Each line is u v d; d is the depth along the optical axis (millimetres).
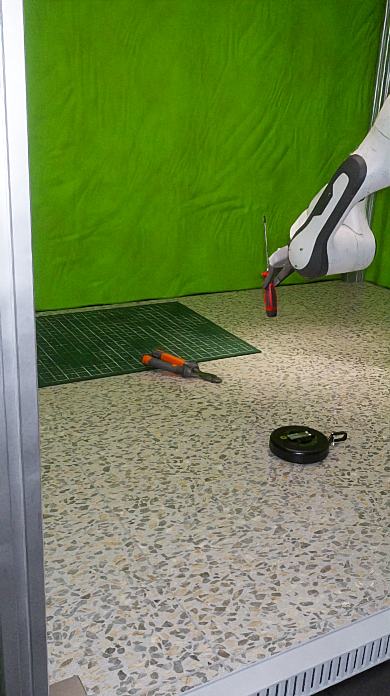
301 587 869
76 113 1754
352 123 2195
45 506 1010
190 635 783
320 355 1663
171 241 2004
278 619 814
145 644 767
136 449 1184
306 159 2155
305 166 2162
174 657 752
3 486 527
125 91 1795
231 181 2046
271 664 753
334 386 1487
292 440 1186
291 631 797
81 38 1702
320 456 1164
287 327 1855
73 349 1612
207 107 1935
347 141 2211
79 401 1354
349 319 1950
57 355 1571
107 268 1940
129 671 731
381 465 1172
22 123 446
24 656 604
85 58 1724
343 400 1420
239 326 1843
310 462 1159
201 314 1927
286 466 1154
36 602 579
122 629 787
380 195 2275
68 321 1804
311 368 1580
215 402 1380
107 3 1705
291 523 999
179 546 936
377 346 1745
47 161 1758
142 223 1950
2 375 497
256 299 2097
